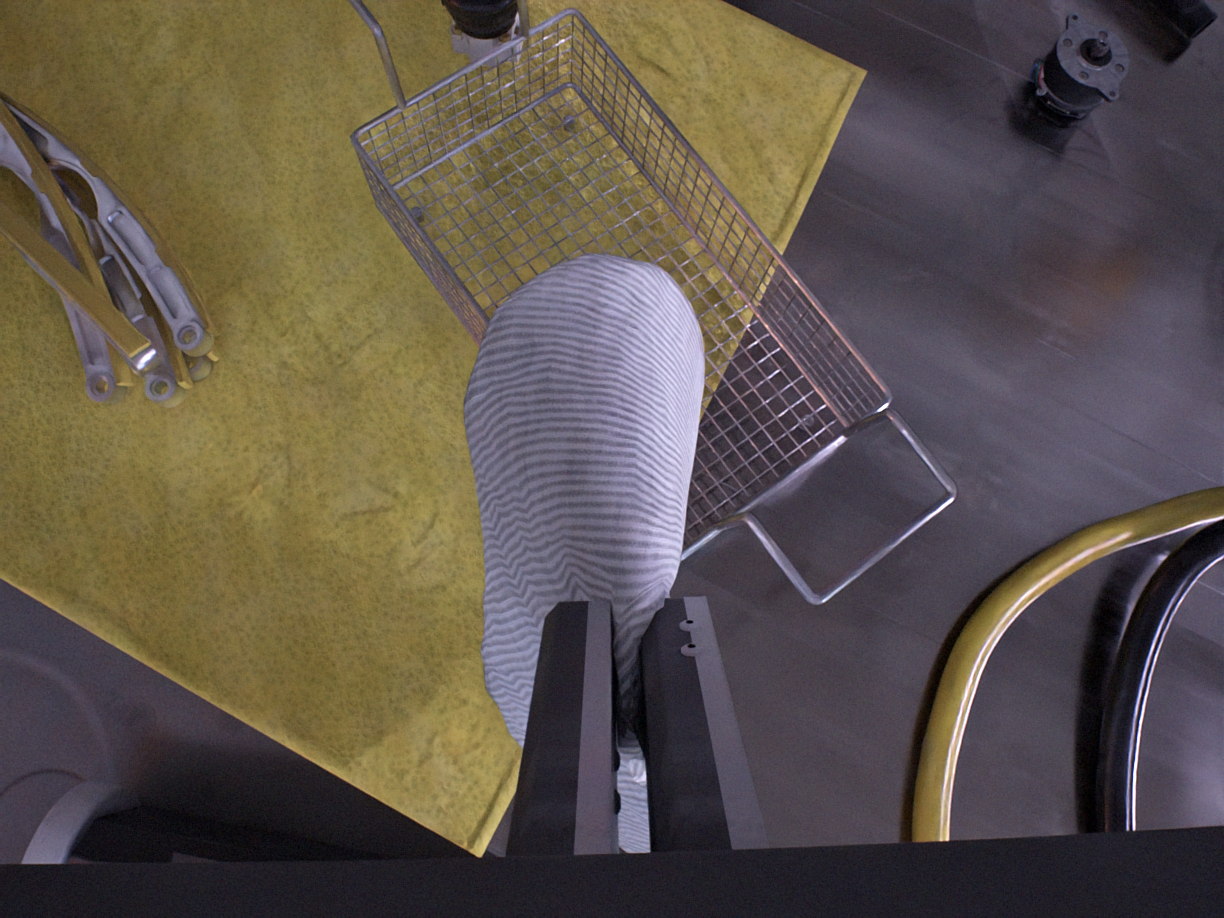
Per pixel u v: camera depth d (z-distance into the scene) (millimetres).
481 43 409
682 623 109
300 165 409
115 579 362
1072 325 403
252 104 416
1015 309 404
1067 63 406
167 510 369
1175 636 370
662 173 413
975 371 396
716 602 368
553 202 408
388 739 350
